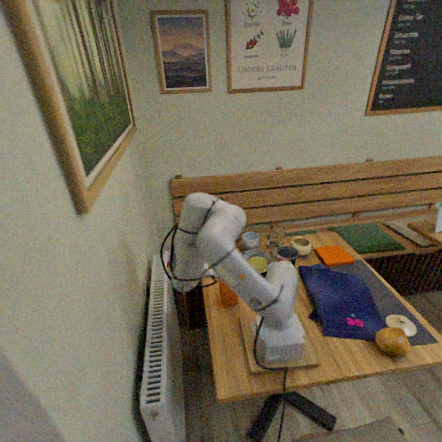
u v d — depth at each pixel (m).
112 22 0.994
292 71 1.453
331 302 0.916
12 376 0.294
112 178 0.785
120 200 0.853
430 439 1.186
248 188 1.714
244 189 1.713
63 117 0.435
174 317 1.249
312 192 1.801
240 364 0.752
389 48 1.471
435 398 1.327
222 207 0.640
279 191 1.759
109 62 0.863
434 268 1.794
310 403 1.288
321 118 1.609
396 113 1.654
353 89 1.554
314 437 0.815
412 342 0.786
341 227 1.852
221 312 0.920
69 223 0.463
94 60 0.692
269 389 0.689
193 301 1.617
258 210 1.806
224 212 0.625
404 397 1.334
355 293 0.948
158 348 0.807
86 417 0.444
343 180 1.846
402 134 1.743
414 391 1.357
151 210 1.599
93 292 0.536
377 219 2.001
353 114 1.627
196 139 1.559
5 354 0.278
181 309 1.899
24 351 0.308
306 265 1.120
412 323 0.831
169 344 0.937
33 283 0.339
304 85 1.492
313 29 1.376
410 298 1.894
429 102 1.659
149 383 0.725
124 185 0.936
